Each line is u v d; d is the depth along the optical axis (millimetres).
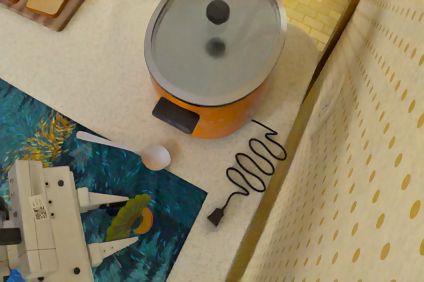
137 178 736
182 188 731
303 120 915
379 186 207
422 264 123
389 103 254
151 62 610
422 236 133
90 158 747
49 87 800
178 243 696
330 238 260
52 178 348
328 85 691
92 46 834
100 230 701
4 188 723
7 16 865
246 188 733
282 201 632
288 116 784
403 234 150
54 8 834
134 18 860
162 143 761
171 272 680
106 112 781
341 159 336
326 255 250
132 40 840
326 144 449
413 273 127
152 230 703
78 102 788
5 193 719
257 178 738
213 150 758
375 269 162
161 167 738
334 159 366
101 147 755
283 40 630
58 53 828
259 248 646
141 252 690
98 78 807
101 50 831
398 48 284
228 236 703
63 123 771
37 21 846
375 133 260
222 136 734
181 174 741
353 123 348
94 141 751
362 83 380
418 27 247
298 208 448
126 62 821
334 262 226
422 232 134
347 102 424
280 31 633
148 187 730
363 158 265
